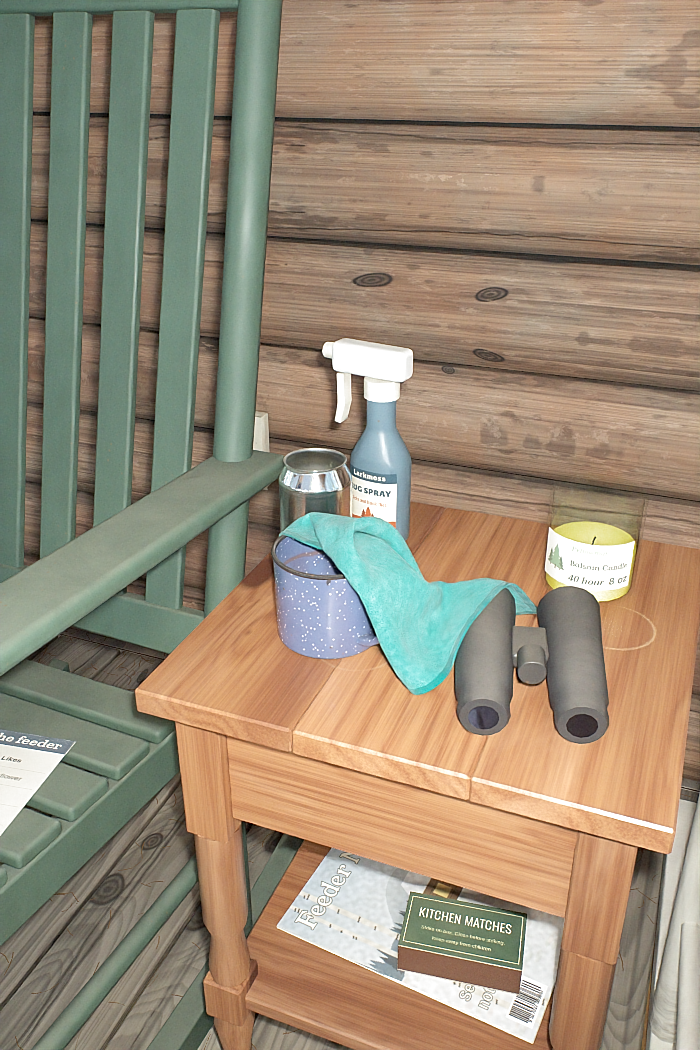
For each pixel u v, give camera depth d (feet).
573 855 2.193
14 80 3.019
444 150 3.769
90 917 3.928
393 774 2.154
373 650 2.513
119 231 2.960
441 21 3.559
